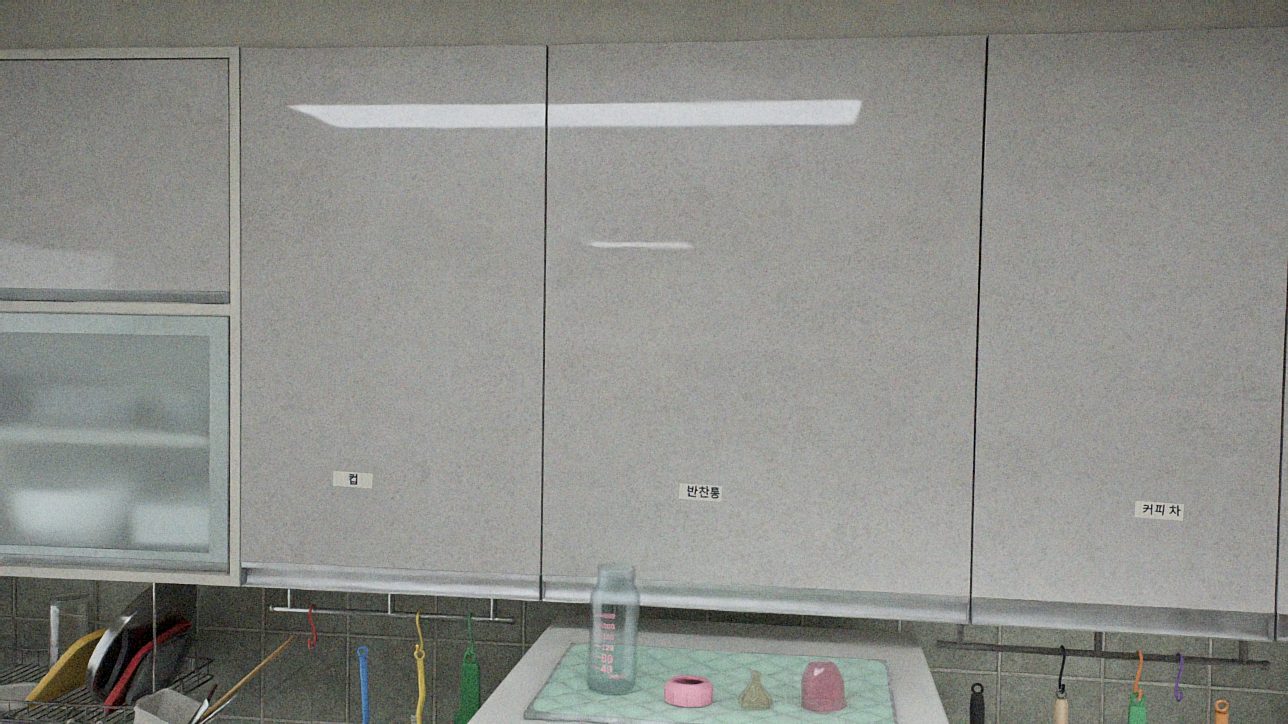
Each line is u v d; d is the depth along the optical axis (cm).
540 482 158.7
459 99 158.1
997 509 150.0
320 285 162.1
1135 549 147.8
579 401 157.4
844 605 155.0
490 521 160.0
